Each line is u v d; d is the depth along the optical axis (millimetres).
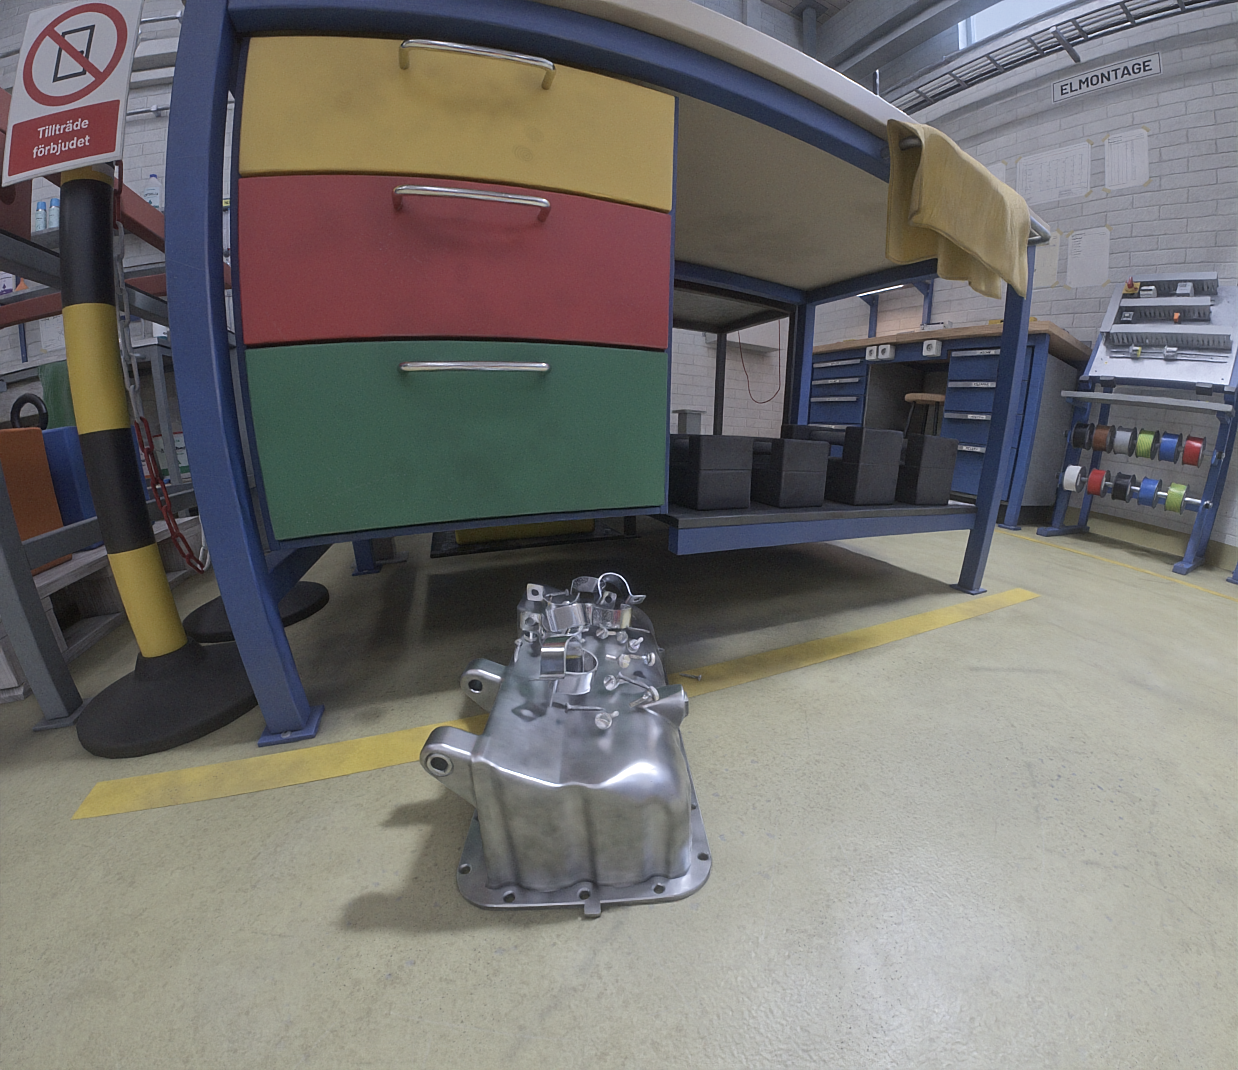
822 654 665
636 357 488
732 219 807
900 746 463
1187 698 527
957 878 306
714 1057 202
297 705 430
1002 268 544
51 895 196
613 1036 212
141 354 1357
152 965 187
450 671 587
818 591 936
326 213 307
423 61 282
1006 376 797
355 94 271
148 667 413
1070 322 1859
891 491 814
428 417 416
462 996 224
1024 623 799
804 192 674
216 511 336
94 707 380
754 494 765
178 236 242
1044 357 1563
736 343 3208
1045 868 303
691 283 1152
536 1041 205
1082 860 305
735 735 483
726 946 266
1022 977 226
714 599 873
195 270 260
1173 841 304
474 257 380
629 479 537
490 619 754
